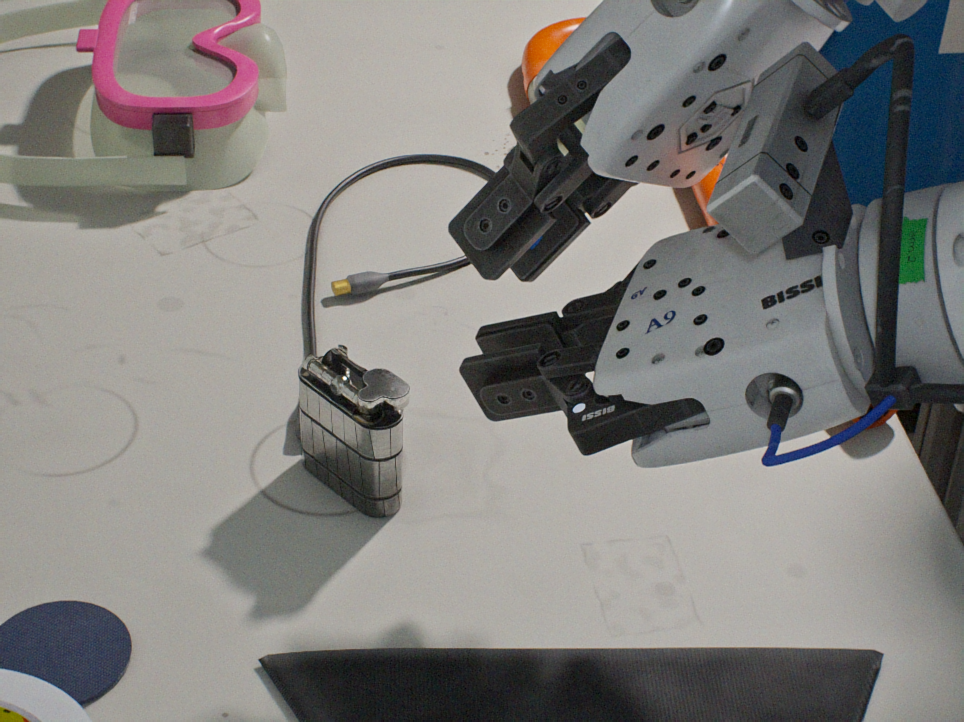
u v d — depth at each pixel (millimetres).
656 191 1063
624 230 1030
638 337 706
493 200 752
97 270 980
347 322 951
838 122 1965
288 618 781
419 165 1077
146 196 1040
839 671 761
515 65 1178
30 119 1103
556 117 700
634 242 1020
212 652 764
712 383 678
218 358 923
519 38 1208
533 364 751
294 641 771
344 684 744
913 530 840
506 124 1118
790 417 677
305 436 843
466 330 949
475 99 1142
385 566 809
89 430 875
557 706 738
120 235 1008
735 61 698
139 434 874
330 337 941
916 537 836
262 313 955
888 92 1944
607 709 738
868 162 1998
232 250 1000
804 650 769
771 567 817
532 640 776
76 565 802
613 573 810
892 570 818
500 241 756
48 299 958
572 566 813
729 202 628
